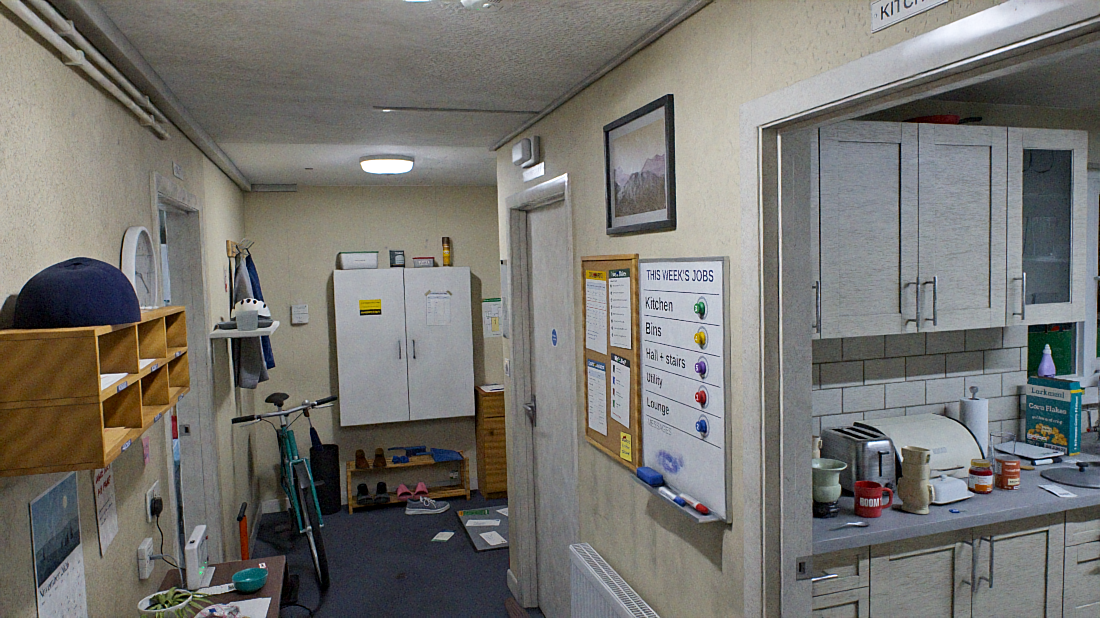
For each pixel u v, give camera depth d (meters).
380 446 5.501
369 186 5.380
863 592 2.221
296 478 4.018
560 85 2.529
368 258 5.228
